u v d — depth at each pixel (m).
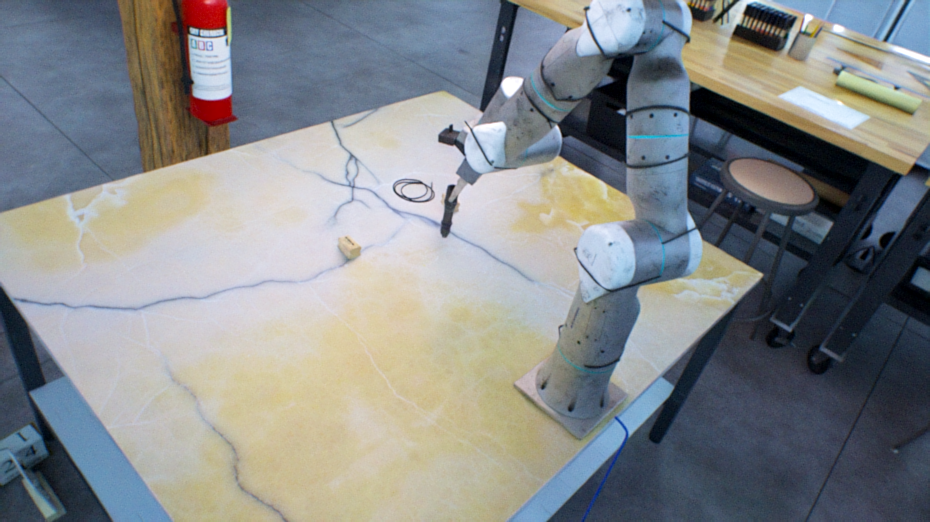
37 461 1.886
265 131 3.549
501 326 1.537
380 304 1.525
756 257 3.397
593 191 2.096
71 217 1.579
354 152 2.035
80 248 1.502
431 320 1.513
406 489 1.167
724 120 3.227
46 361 2.169
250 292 1.484
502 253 1.758
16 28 4.001
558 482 1.863
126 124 3.371
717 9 3.328
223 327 1.390
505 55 3.178
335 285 1.550
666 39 1.114
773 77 2.645
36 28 4.046
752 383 2.657
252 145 1.967
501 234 1.826
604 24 1.076
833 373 2.789
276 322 1.426
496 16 5.709
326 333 1.426
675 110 1.113
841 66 2.806
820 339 2.955
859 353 2.924
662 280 1.186
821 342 2.940
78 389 1.216
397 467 1.199
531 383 1.398
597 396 1.338
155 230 1.594
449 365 1.414
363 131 2.147
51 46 3.895
